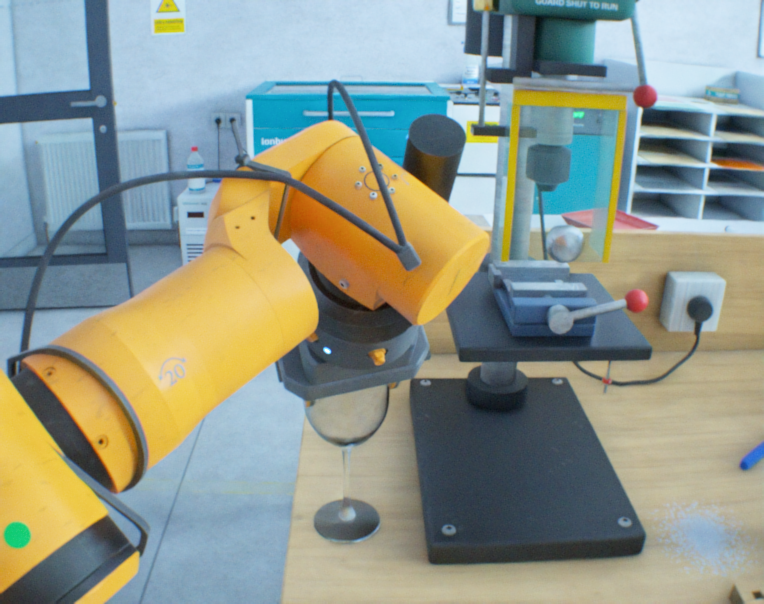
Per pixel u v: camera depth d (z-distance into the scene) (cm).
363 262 38.0
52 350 27.4
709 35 391.2
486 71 59.5
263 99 317.5
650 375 101.6
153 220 417.9
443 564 65.7
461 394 90.6
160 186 409.8
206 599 170.9
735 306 106.0
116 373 27.5
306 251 42.1
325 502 74.7
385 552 67.6
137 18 380.6
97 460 27.0
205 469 223.1
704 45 393.6
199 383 30.0
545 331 63.1
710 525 69.9
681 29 389.9
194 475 219.9
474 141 327.6
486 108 321.8
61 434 26.0
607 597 61.3
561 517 68.0
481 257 40.3
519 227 79.8
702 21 387.9
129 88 396.1
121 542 23.8
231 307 31.3
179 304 30.5
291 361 54.6
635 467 80.5
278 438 241.2
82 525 22.6
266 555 187.5
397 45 392.2
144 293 31.4
